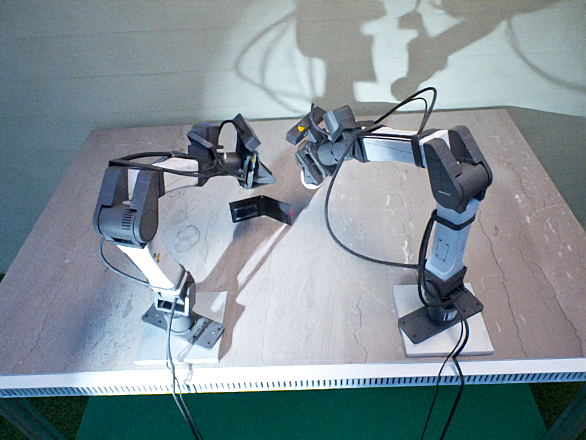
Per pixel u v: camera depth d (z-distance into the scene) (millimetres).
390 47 1603
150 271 900
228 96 1731
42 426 1321
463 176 791
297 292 1159
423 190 1417
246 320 1107
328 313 1108
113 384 1008
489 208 1342
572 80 1690
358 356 1021
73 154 1911
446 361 972
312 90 1715
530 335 1034
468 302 1077
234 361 1029
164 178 867
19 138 1856
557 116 1793
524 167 1470
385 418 1550
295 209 1386
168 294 996
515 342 1024
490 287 1137
